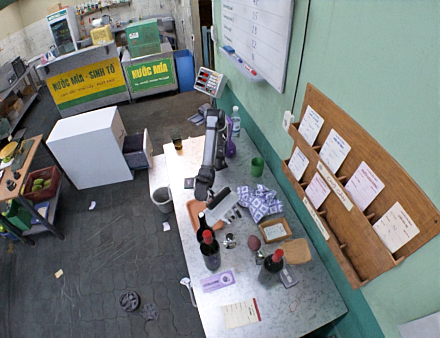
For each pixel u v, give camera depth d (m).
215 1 1.463
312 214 0.844
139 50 2.845
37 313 1.261
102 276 1.583
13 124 2.996
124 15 4.676
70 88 2.867
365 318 0.641
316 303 0.779
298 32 0.707
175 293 1.522
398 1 0.311
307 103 0.777
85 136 1.791
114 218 1.983
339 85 0.603
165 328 1.334
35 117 3.490
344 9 0.473
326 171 0.697
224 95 1.916
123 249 1.766
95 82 2.971
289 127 0.872
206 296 0.826
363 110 0.539
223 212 0.960
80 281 1.532
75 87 2.891
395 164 0.460
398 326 0.430
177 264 1.688
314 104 0.737
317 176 0.825
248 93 1.360
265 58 0.972
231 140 1.394
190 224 1.065
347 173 0.653
